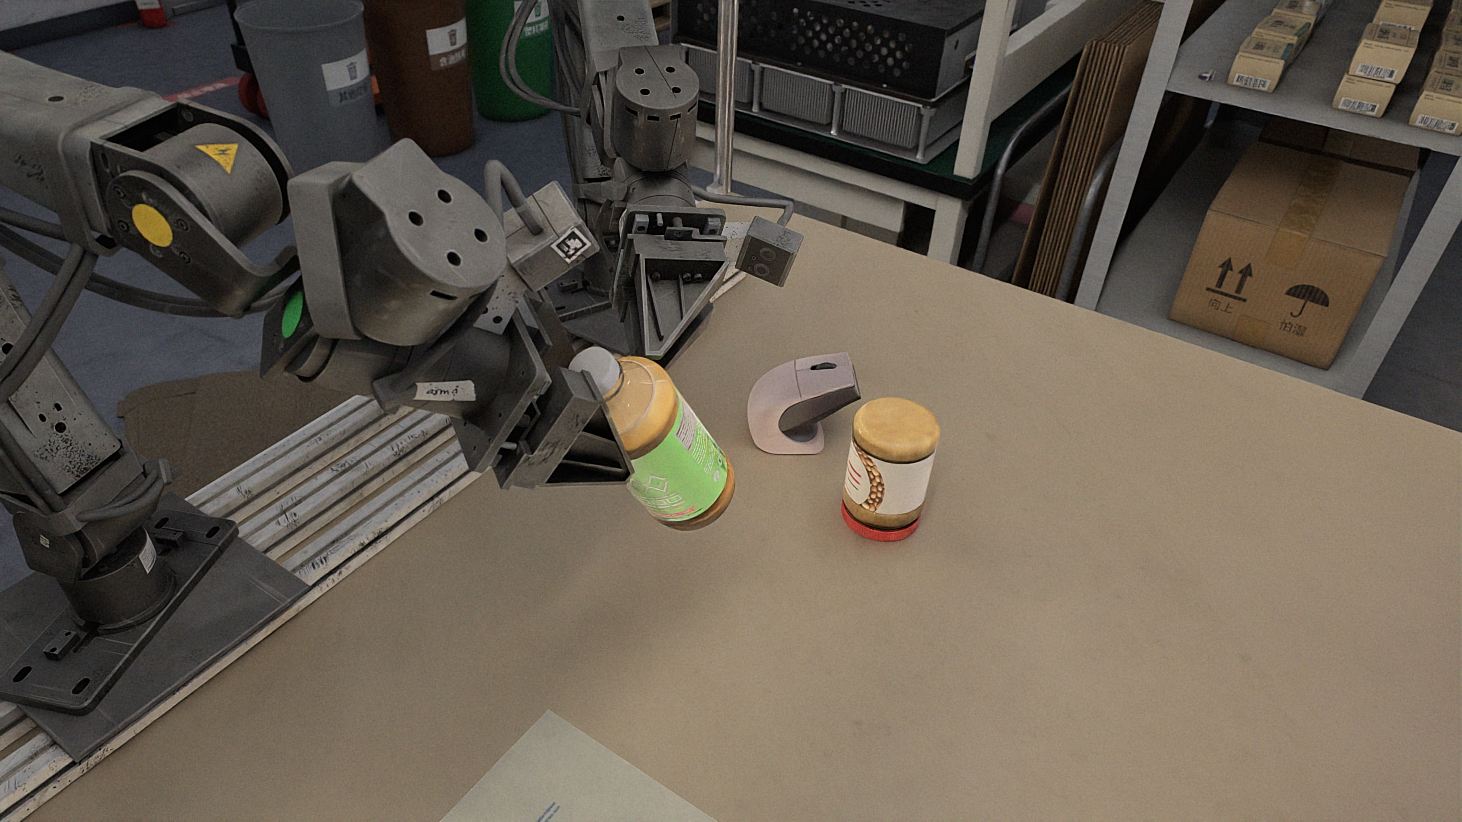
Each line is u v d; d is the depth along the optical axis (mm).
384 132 3757
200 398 2422
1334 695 771
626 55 708
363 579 834
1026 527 908
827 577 852
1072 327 1178
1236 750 729
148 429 2324
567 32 966
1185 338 1792
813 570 858
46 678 693
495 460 524
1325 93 1590
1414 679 785
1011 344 1145
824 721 738
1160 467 980
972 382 1084
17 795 648
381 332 439
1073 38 2070
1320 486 965
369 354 467
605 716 736
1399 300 1547
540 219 490
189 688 736
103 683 692
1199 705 760
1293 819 688
